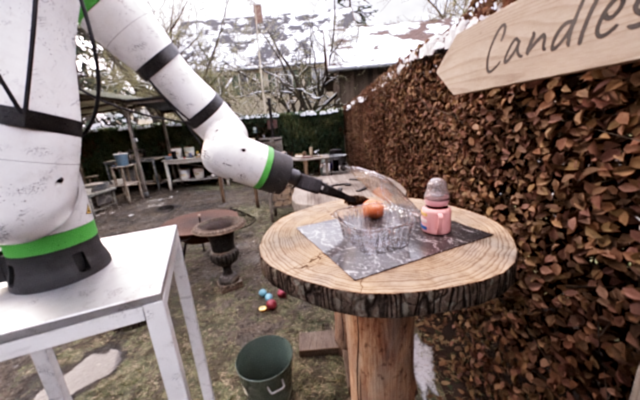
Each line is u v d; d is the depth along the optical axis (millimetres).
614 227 656
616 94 620
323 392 1407
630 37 285
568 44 348
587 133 676
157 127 7437
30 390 1555
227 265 2318
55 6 338
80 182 461
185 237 2530
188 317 829
